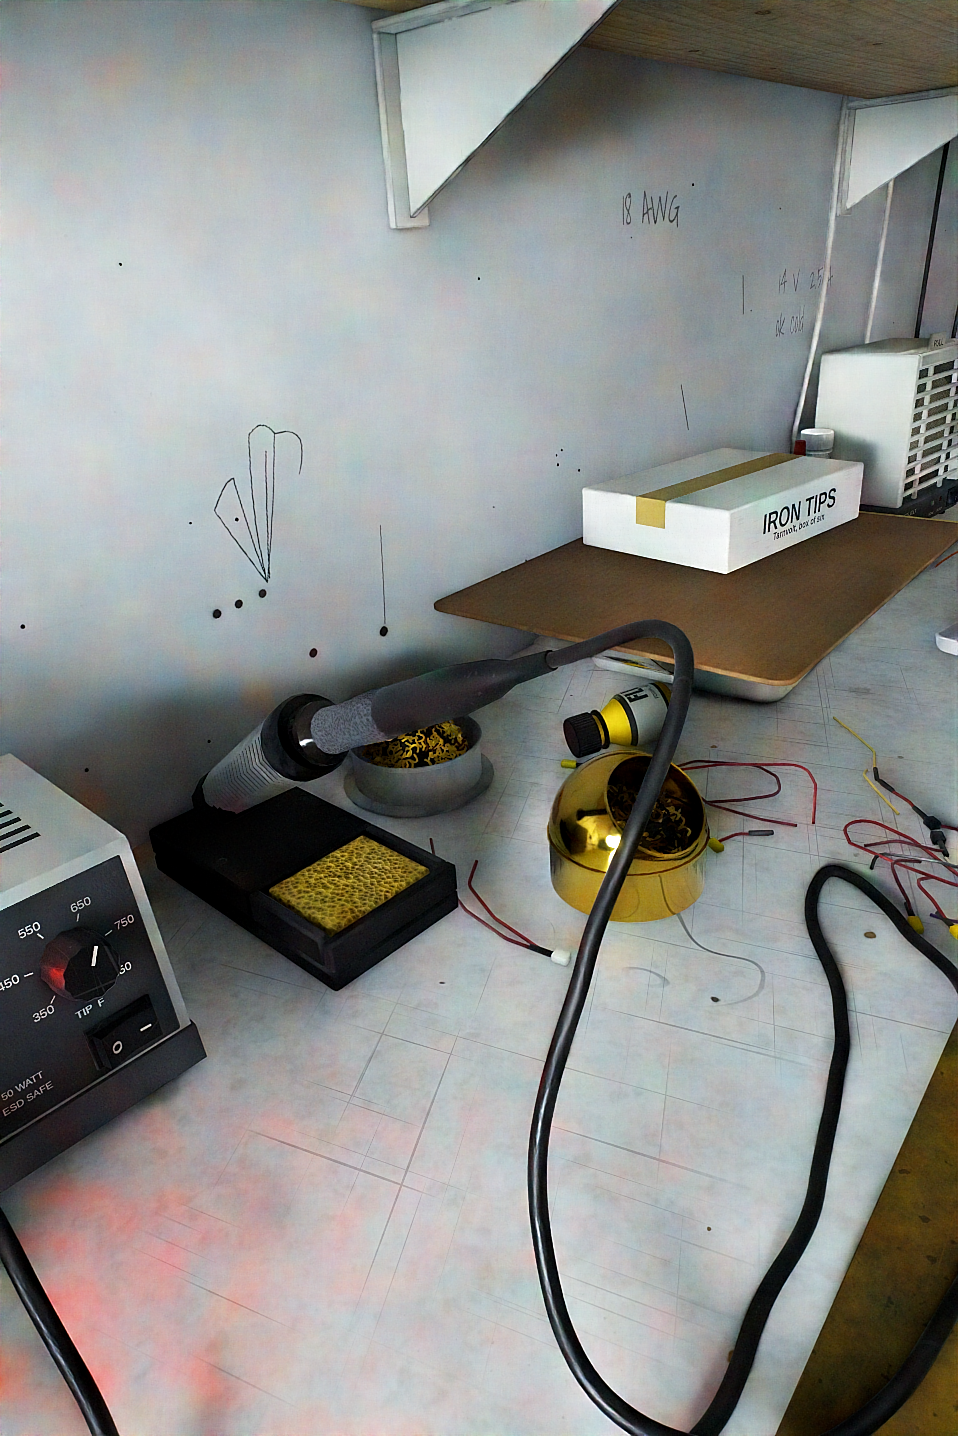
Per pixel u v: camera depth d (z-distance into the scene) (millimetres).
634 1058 346
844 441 893
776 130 812
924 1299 259
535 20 439
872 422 869
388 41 489
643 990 377
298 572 535
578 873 413
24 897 303
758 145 796
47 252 395
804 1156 305
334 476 538
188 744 506
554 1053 247
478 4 445
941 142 865
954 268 1230
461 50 470
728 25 546
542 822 493
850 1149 306
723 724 581
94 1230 295
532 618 545
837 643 488
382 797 510
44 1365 259
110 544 446
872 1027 352
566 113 611
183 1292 276
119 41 396
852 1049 343
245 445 489
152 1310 271
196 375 459
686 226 744
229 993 389
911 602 753
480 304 593
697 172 738
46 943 309
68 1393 252
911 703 592
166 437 455
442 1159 311
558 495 702
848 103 891
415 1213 294
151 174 419
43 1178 314
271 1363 256
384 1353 257
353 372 531
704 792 510
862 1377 242
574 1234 285
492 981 387
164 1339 264
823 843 461
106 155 403
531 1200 244
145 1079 335
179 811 512
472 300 587
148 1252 288
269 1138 323
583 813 408
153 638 475
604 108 637
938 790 499
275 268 478
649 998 373
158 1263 284
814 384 992
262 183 461
